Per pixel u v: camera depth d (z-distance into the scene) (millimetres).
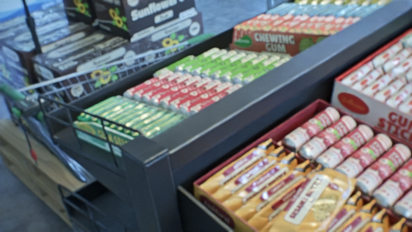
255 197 510
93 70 1973
